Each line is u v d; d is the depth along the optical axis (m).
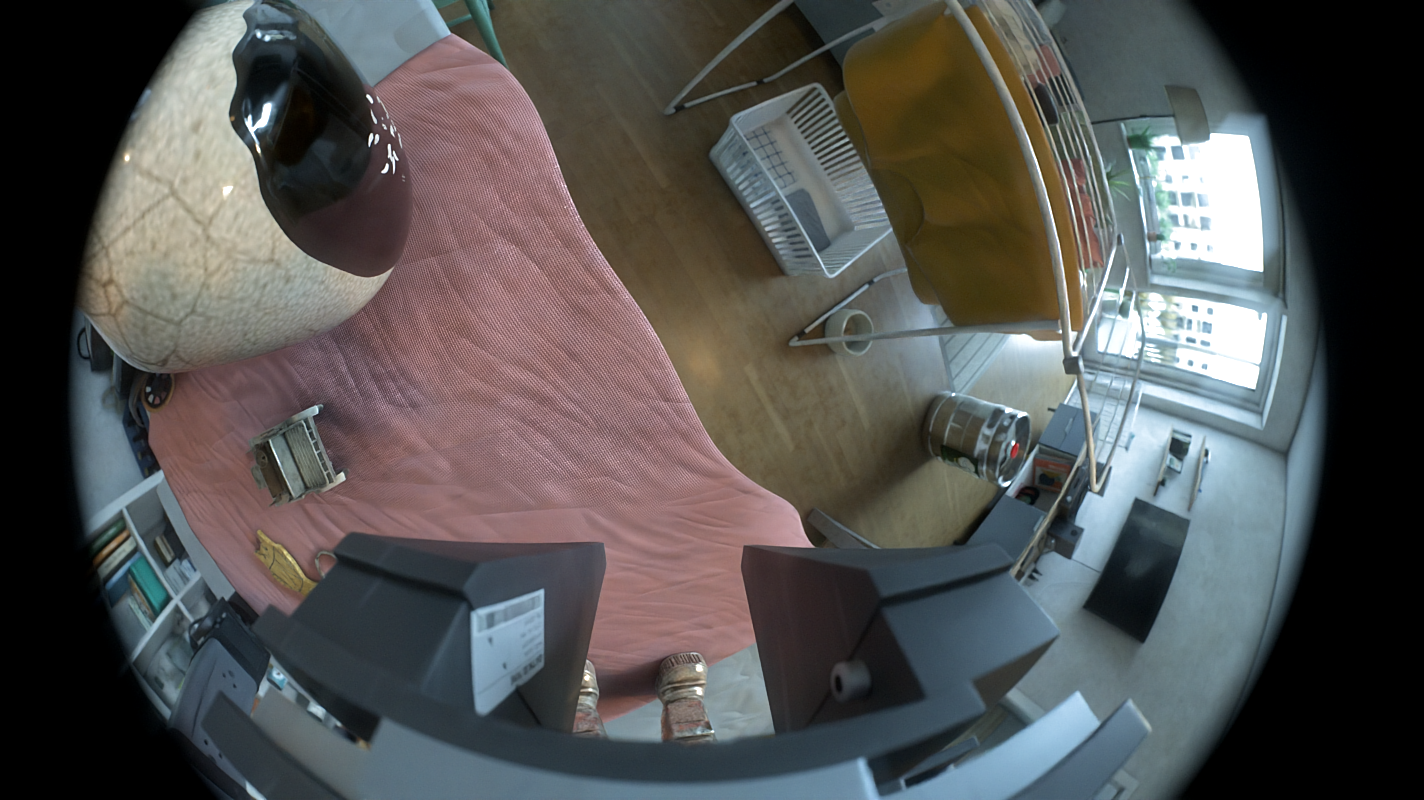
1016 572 1.502
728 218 1.056
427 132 0.119
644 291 1.026
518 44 0.719
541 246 0.152
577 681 0.073
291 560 0.122
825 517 1.319
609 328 0.170
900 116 0.392
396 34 0.092
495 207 0.141
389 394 0.140
